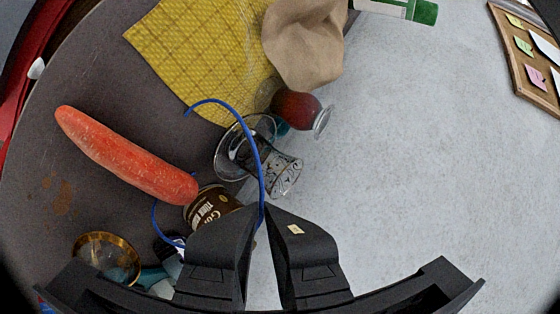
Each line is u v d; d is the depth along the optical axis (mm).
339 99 355
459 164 218
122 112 110
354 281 176
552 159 116
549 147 131
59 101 62
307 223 76
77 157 79
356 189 256
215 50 169
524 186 137
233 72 198
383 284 161
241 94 224
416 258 168
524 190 133
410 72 342
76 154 78
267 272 212
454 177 211
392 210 222
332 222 238
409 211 212
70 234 64
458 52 331
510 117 210
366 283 169
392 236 200
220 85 191
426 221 194
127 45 98
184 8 125
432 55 349
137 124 125
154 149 145
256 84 239
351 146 298
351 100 347
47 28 203
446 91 293
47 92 53
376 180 255
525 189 133
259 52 222
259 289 196
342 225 231
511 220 123
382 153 275
